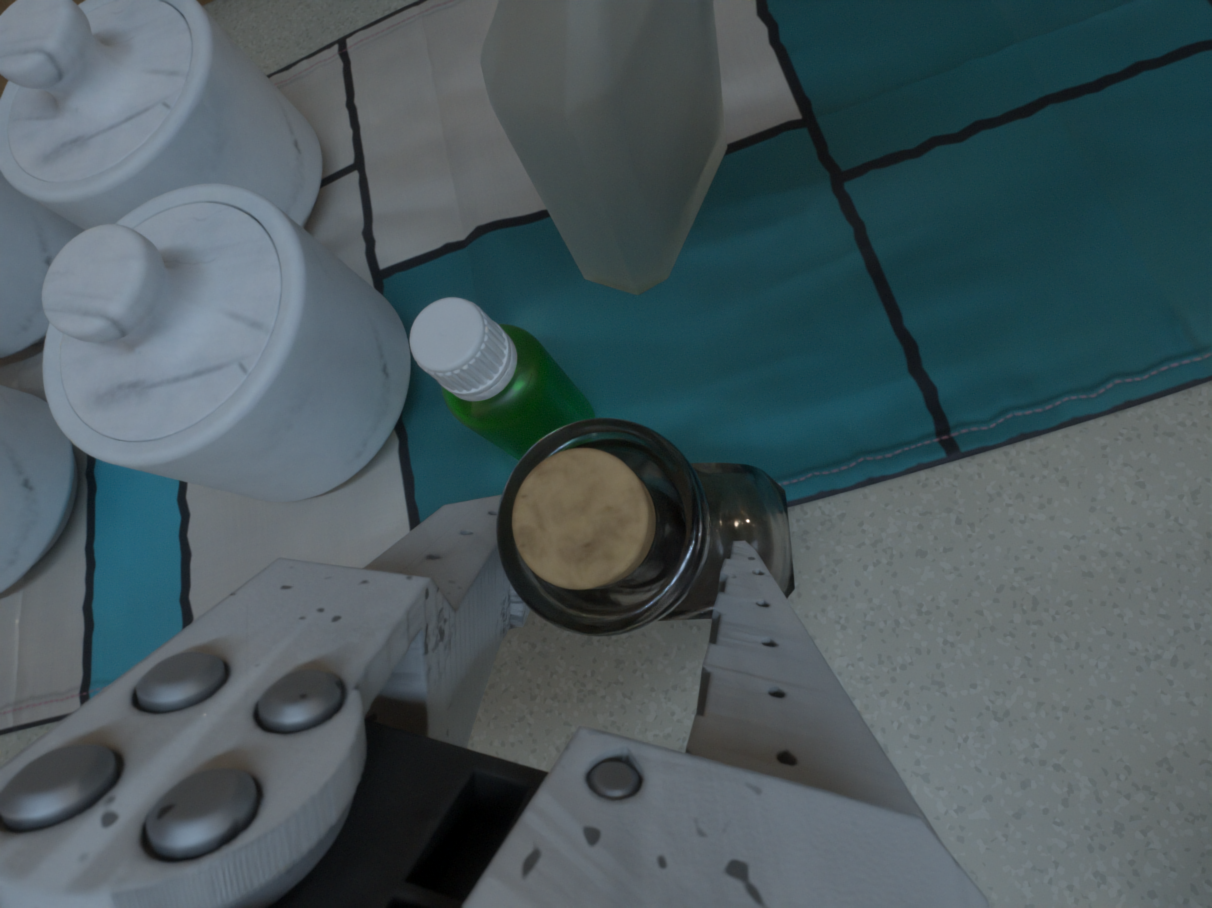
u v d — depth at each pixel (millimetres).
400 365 238
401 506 246
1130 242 211
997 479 203
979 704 189
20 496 249
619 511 73
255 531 257
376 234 278
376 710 70
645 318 243
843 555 207
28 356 307
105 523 274
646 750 51
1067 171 222
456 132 284
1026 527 198
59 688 258
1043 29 237
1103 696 183
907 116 241
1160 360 201
